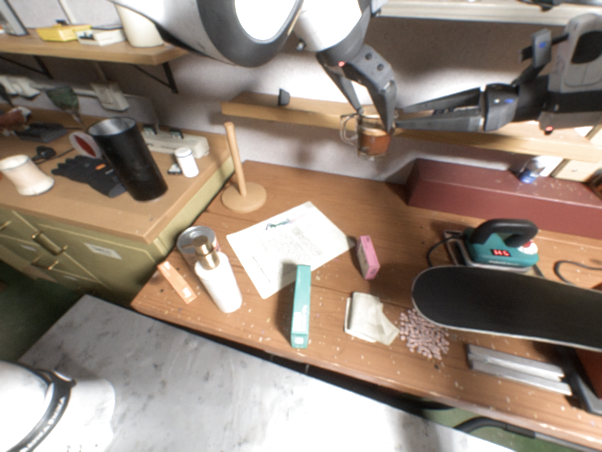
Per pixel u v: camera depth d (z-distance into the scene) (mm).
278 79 678
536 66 304
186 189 711
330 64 321
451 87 587
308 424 457
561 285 367
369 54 299
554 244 635
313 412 469
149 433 444
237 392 490
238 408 472
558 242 640
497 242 558
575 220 623
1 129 903
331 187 792
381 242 632
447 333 470
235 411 469
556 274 567
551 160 645
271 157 878
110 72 798
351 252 608
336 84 419
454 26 509
